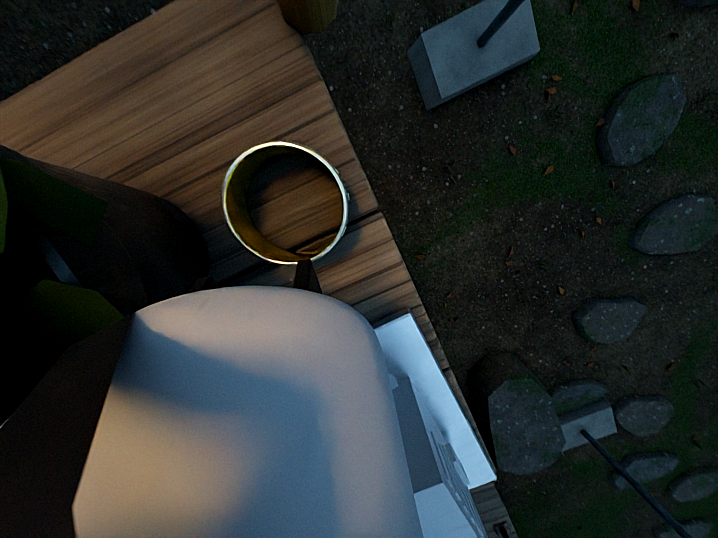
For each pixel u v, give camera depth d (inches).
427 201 50.29
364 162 47.53
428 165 48.24
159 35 5.26
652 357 65.09
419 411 6.39
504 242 53.68
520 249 54.34
